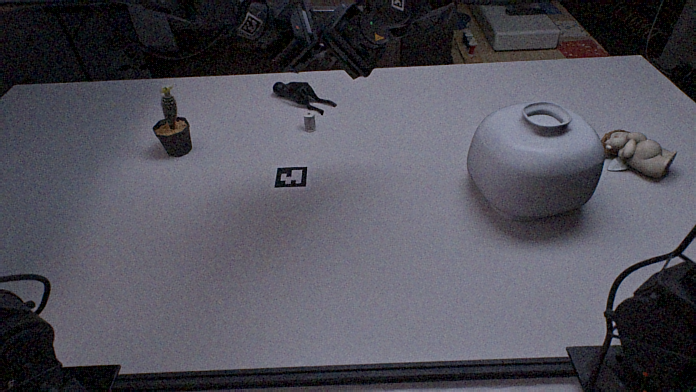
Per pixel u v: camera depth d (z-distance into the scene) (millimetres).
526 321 660
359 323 669
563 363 594
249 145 1016
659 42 3150
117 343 662
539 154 695
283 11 610
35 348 469
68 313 704
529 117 761
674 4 3404
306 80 1230
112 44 3189
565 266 731
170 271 757
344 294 708
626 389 500
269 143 1019
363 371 597
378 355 631
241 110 1129
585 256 744
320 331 662
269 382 590
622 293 689
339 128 1051
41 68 3367
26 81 3218
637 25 3266
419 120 1062
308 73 1259
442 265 743
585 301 681
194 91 1210
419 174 916
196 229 828
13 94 1238
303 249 781
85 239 821
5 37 3832
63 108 1171
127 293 728
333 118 1084
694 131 984
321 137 1028
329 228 815
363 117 1082
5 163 1004
